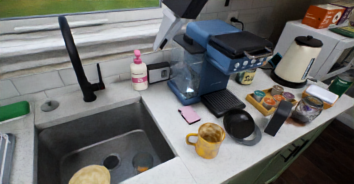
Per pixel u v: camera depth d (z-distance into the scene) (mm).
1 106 671
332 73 1063
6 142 561
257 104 772
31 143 591
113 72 839
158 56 905
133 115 862
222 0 885
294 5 1188
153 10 837
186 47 633
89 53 733
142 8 816
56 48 639
